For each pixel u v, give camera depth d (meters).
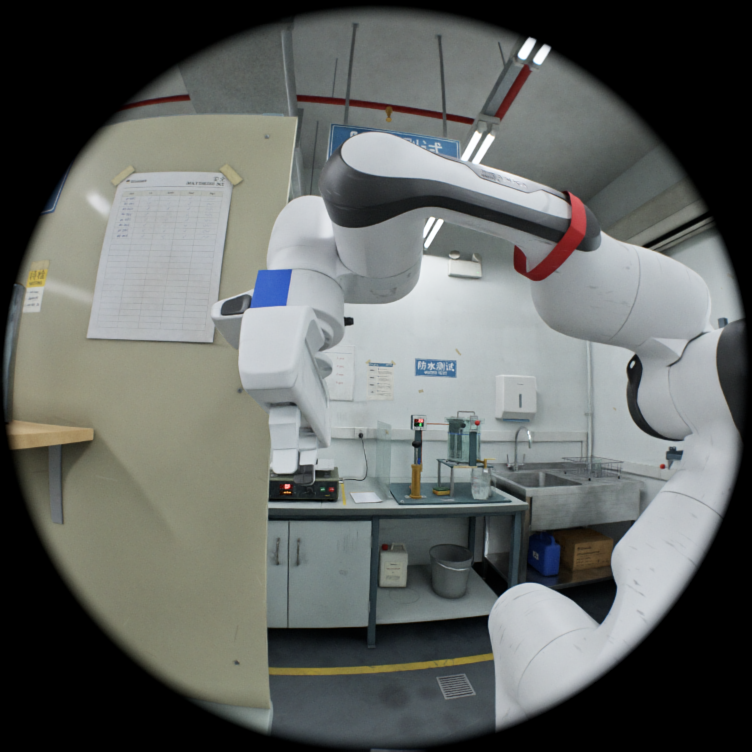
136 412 0.466
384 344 2.497
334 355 2.427
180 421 0.474
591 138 1.993
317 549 1.632
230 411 0.486
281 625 1.572
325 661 1.494
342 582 1.633
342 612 1.619
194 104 1.118
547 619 0.278
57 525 0.431
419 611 1.749
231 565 0.466
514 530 1.792
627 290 0.280
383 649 1.607
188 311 0.487
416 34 1.404
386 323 2.513
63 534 0.431
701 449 0.273
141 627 0.436
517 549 1.783
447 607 1.788
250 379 0.205
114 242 0.478
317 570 1.622
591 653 0.211
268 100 1.137
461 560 2.071
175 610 0.447
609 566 2.094
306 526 1.635
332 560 1.637
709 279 1.638
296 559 1.614
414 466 1.821
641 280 0.277
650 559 0.242
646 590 0.224
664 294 0.275
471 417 1.910
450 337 2.572
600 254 0.271
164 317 0.481
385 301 0.376
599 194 2.569
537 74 1.564
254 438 0.487
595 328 0.311
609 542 2.121
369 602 1.634
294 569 1.608
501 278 2.675
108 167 0.487
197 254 0.496
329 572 1.629
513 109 1.861
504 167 2.422
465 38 1.398
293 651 1.551
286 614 1.581
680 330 0.286
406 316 2.538
